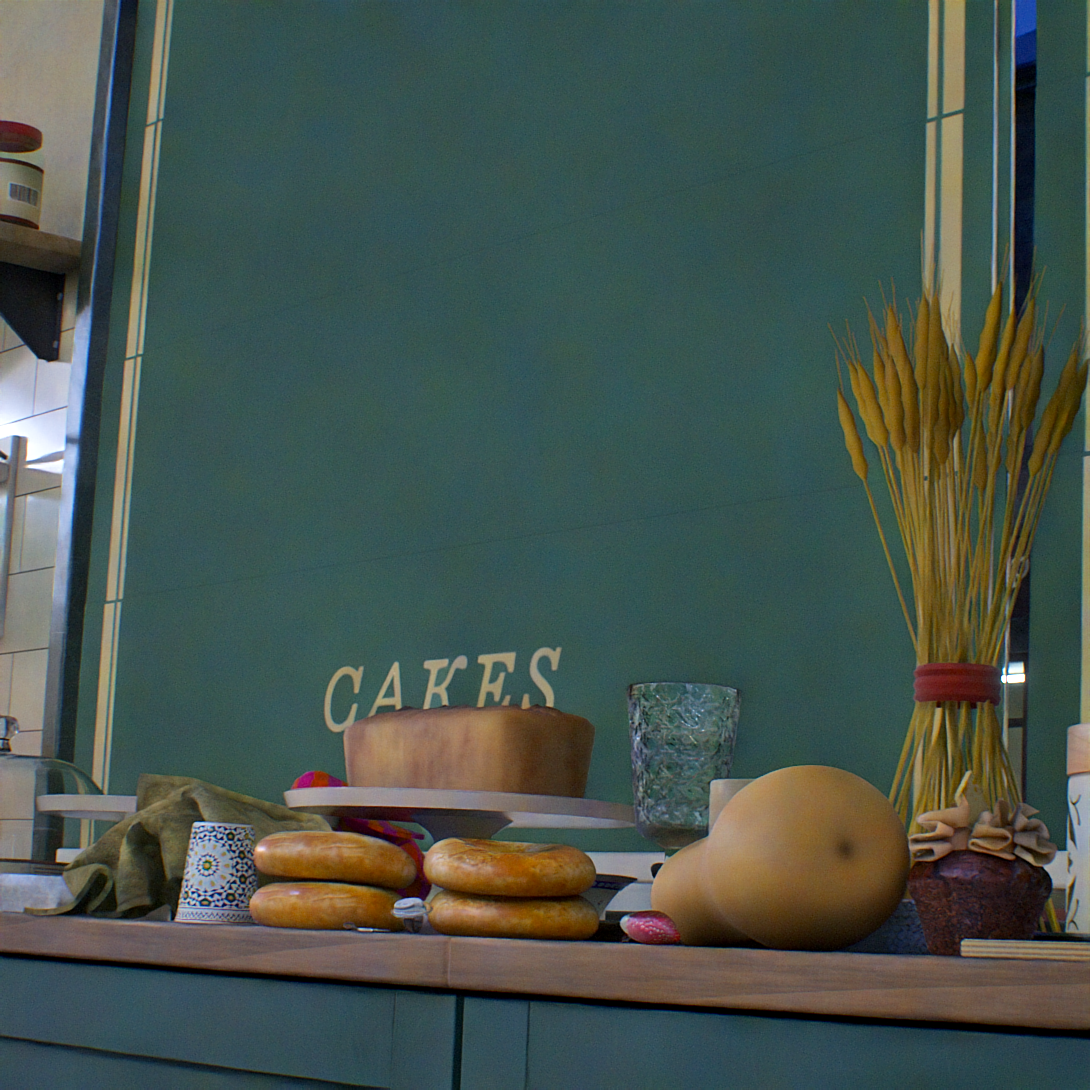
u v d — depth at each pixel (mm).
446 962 1410
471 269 2347
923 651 1531
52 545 2960
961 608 1563
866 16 1983
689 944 1412
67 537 2869
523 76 2330
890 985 1149
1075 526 1742
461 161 2388
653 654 2067
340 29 2597
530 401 2247
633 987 1284
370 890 1619
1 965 1844
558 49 2294
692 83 2138
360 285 2492
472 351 2326
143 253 2854
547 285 2253
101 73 2978
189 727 2619
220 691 2581
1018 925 1253
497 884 1546
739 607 1995
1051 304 1789
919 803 1505
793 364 1989
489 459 2282
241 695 2548
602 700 2108
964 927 1250
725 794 1483
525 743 1690
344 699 2404
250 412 2617
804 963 1193
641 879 2026
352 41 2572
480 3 2403
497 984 1370
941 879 1256
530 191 2295
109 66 2965
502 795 1654
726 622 2004
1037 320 1798
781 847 1258
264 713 2510
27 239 2917
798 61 2038
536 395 2241
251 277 2658
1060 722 1727
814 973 1187
